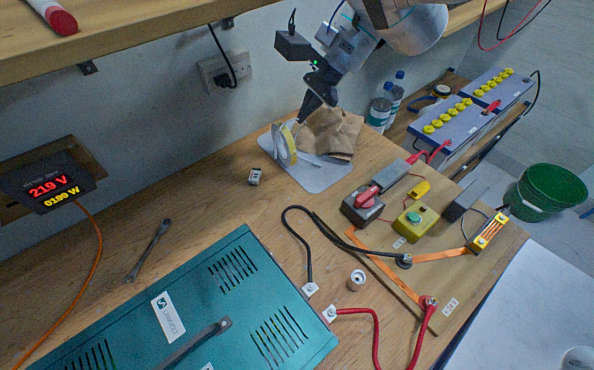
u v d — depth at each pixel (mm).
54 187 492
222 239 475
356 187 658
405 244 564
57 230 610
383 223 596
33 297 522
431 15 411
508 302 538
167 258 567
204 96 632
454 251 552
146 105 558
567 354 478
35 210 498
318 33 511
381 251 556
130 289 529
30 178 458
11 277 547
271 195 664
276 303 413
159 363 367
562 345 492
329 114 770
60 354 372
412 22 404
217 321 398
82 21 206
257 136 796
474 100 1041
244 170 715
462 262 539
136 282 537
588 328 508
